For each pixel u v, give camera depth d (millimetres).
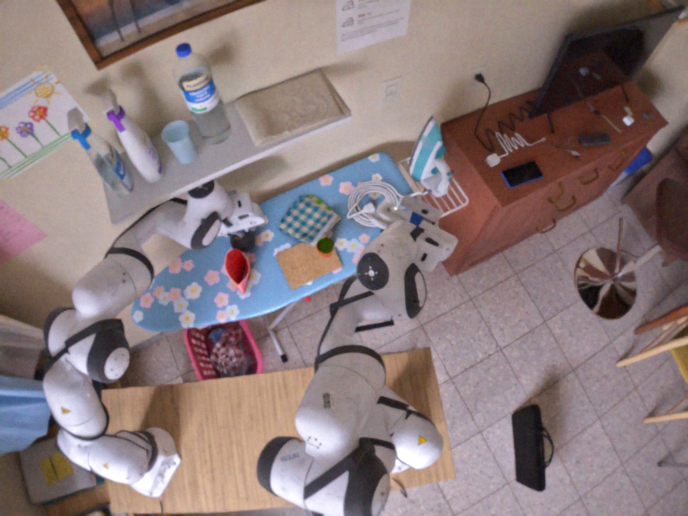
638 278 2166
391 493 1815
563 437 1868
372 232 1366
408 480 1163
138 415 1246
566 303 2130
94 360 717
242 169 1288
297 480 589
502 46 1302
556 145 1534
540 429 1667
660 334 2034
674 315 1686
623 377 1960
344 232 1368
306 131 982
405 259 819
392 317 848
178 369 2057
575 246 2253
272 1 819
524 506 1752
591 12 1302
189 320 1271
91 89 782
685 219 1407
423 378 1277
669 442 1804
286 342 2101
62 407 717
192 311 1282
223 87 974
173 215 1009
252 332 2124
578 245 2255
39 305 1332
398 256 800
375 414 846
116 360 742
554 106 1510
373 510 559
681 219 1408
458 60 1280
